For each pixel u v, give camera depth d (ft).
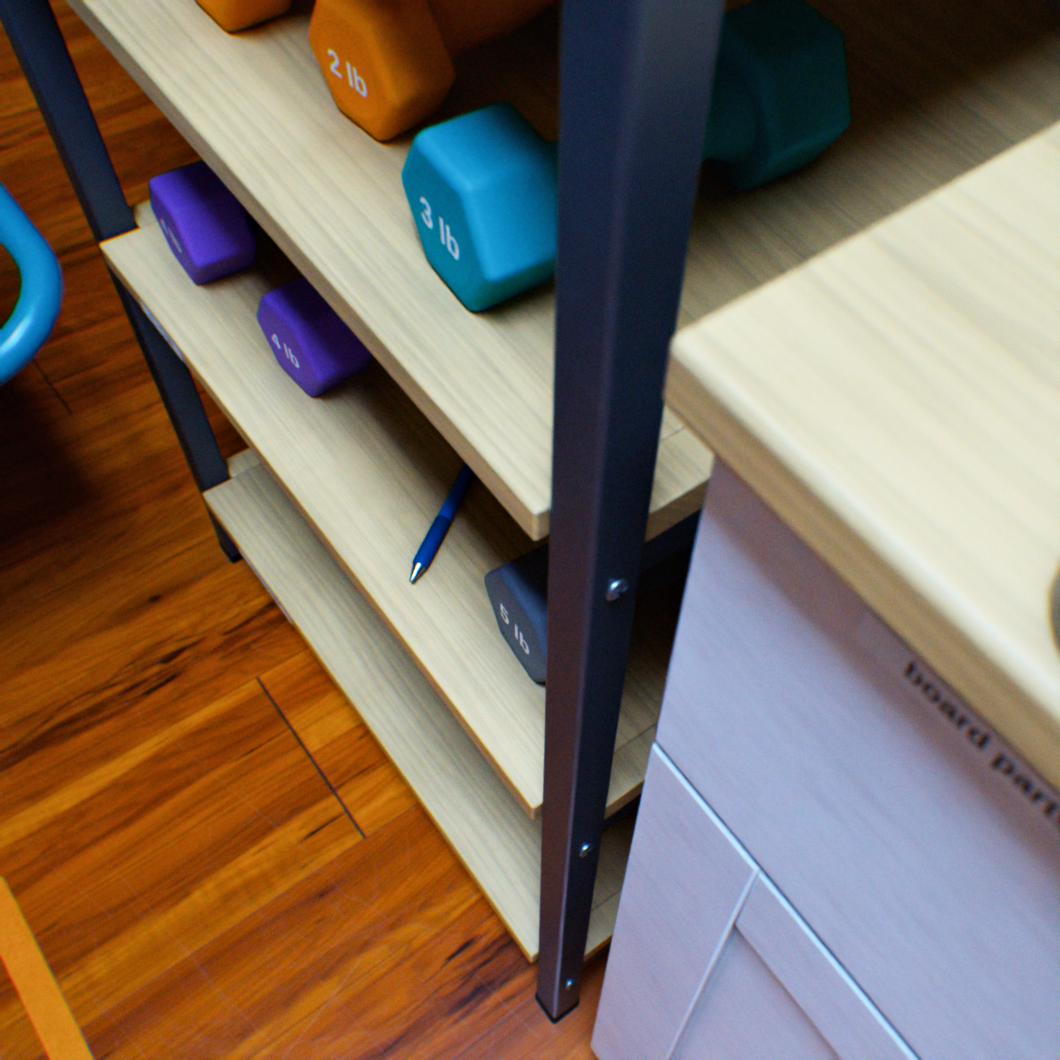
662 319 0.983
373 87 1.494
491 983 3.095
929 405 0.757
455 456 2.380
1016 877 0.854
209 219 2.466
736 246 1.506
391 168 1.552
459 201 1.276
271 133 1.575
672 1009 1.905
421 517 2.293
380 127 1.543
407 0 1.469
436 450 2.386
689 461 1.311
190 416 3.190
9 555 3.737
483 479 1.341
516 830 2.912
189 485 3.919
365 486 2.327
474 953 3.134
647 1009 2.055
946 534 0.702
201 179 2.481
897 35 1.765
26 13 2.249
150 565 3.742
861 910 1.104
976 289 0.817
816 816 1.081
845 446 0.735
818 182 1.581
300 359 2.336
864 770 0.959
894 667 0.842
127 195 4.656
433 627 2.159
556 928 2.392
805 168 1.595
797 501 0.751
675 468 1.304
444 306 1.422
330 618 3.215
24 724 3.430
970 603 0.676
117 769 3.368
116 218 2.642
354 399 2.448
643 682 2.118
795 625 0.931
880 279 0.819
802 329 0.789
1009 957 0.921
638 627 2.181
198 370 2.470
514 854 2.879
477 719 2.062
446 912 3.189
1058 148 0.903
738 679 1.070
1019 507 0.715
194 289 2.593
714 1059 1.928
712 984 1.721
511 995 3.081
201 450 3.307
